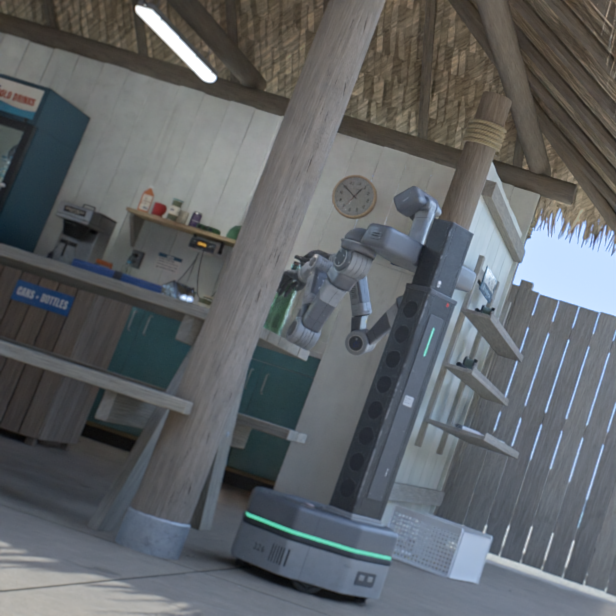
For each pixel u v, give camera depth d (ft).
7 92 29.246
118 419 13.965
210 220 30.881
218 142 31.336
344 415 23.712
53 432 22.174
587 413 30.553
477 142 23.911
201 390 13.819
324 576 14.310
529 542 29.910
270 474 27.433
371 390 15.164
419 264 15.536
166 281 30.570
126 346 28.208
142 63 32.269
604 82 23.176
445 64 31.083
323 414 23.732
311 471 23.497
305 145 14.446
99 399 27.958
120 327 23.483
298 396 27.799
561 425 30.511
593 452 30.329
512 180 31.219
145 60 32.309
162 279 30.585
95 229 29.706
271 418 27.711
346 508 14.756
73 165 31.347
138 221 30.631
